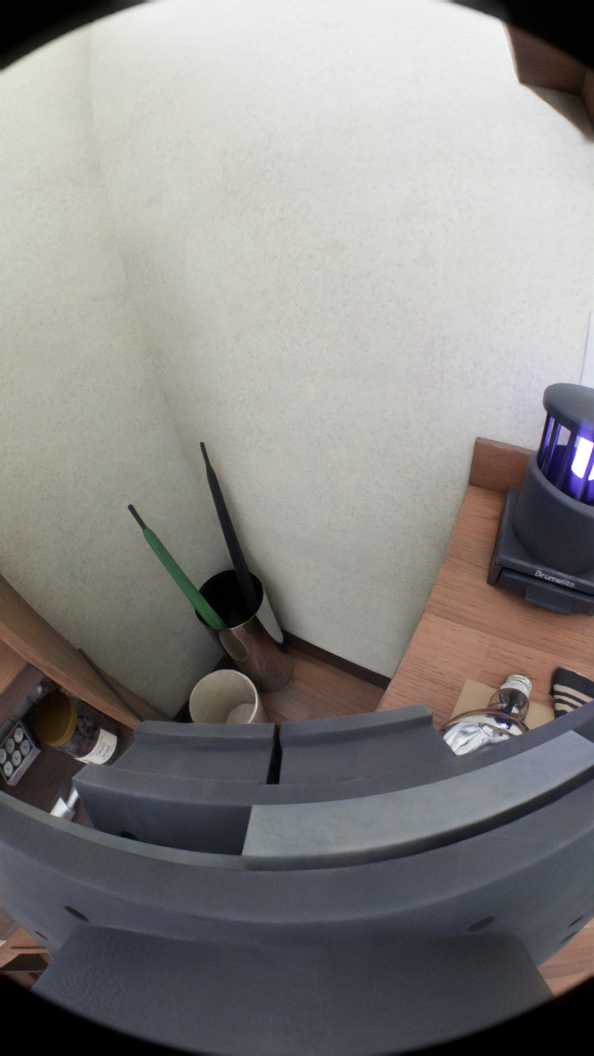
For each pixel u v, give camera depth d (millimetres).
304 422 540
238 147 248
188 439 756
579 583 238
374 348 392
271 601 1100
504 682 219
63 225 340
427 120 145
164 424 725
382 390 427
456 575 325
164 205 357
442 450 434
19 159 167
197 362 575
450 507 486
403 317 343
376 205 257
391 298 334
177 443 774
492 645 261
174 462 783
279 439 597
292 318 421
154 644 865
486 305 278
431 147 173
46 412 480
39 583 543
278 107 184
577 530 217
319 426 529
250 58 110
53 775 409
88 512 616
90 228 387
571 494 298
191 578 938
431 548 562
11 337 368
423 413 415
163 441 737
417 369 379
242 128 221
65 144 216
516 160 137
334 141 209
